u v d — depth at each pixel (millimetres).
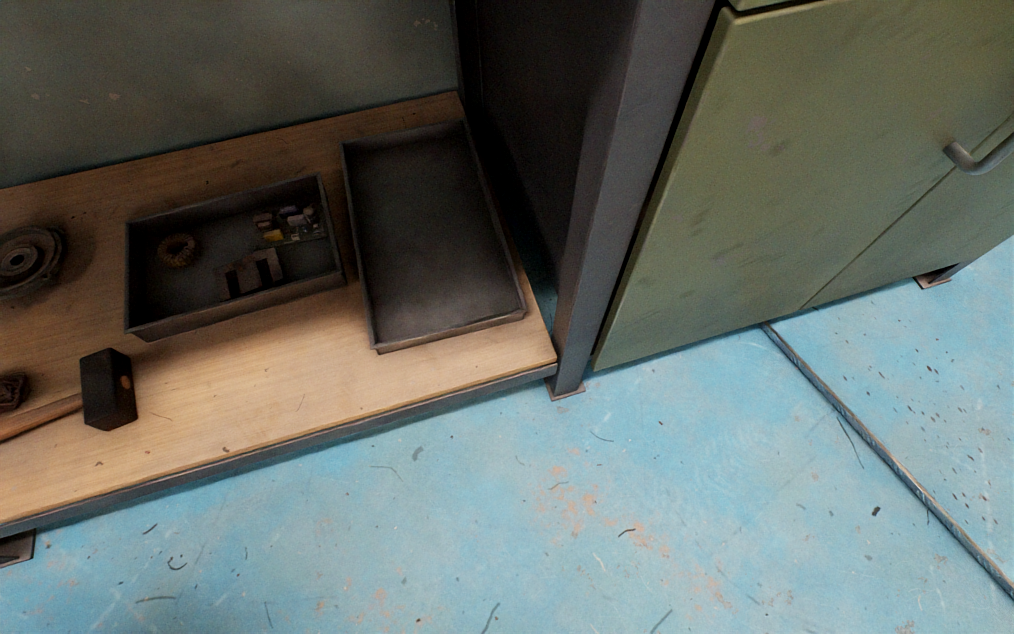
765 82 330
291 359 728
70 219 849
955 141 478
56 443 677
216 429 683
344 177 839
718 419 870
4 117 826
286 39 851
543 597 751
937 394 886
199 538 794
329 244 815
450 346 735
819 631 727
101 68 805
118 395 667
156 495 824
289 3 805
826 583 755
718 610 741
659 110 342
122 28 766
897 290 982
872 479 822
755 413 874
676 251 505
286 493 823
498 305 760
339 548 785
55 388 712
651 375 908
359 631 734
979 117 453
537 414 878
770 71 323
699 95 329
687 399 887
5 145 865
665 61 307
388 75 963
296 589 760
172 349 738
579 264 513
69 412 696
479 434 863
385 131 934
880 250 684
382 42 904
